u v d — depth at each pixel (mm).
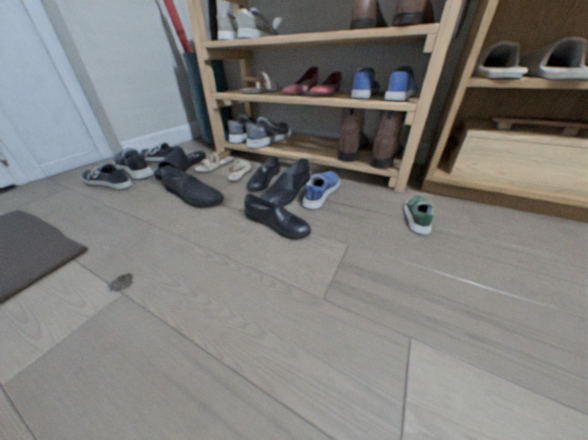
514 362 368
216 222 707
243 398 336
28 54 902
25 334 423
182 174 888
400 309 449
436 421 310
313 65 1084
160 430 308
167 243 629
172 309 460
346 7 917
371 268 539
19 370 373
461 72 656
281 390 343
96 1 935
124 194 873
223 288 500
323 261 561
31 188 933
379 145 794
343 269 538
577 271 519
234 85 1343
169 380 357
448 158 897
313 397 335
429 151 948
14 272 540
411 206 694
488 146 692
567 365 363
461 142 747
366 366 367
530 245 593
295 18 1022
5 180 905
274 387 346
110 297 487
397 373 358
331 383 349
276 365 371
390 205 768
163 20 1175
